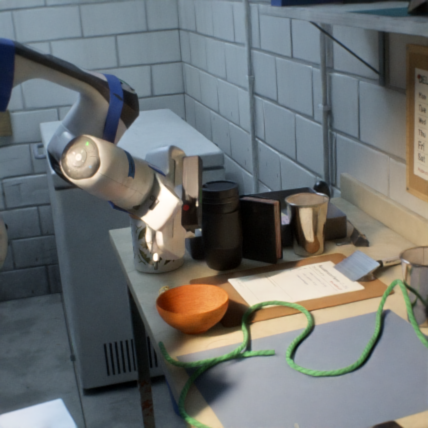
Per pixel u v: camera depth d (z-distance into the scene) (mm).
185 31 3559
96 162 1190
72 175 1200
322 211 1554
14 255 3754
